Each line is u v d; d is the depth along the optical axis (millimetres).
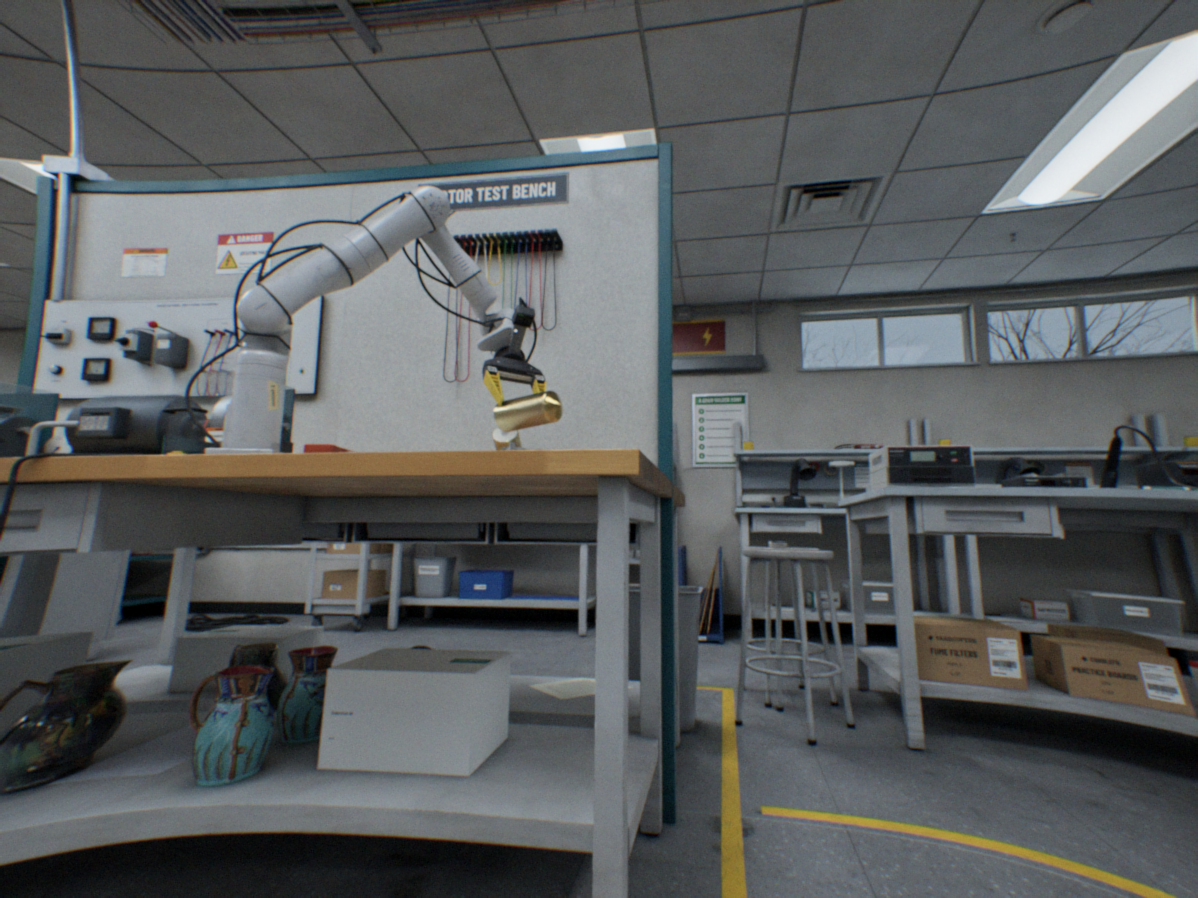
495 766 1431
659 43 2638
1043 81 2926
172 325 2166
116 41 2827
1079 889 1571
